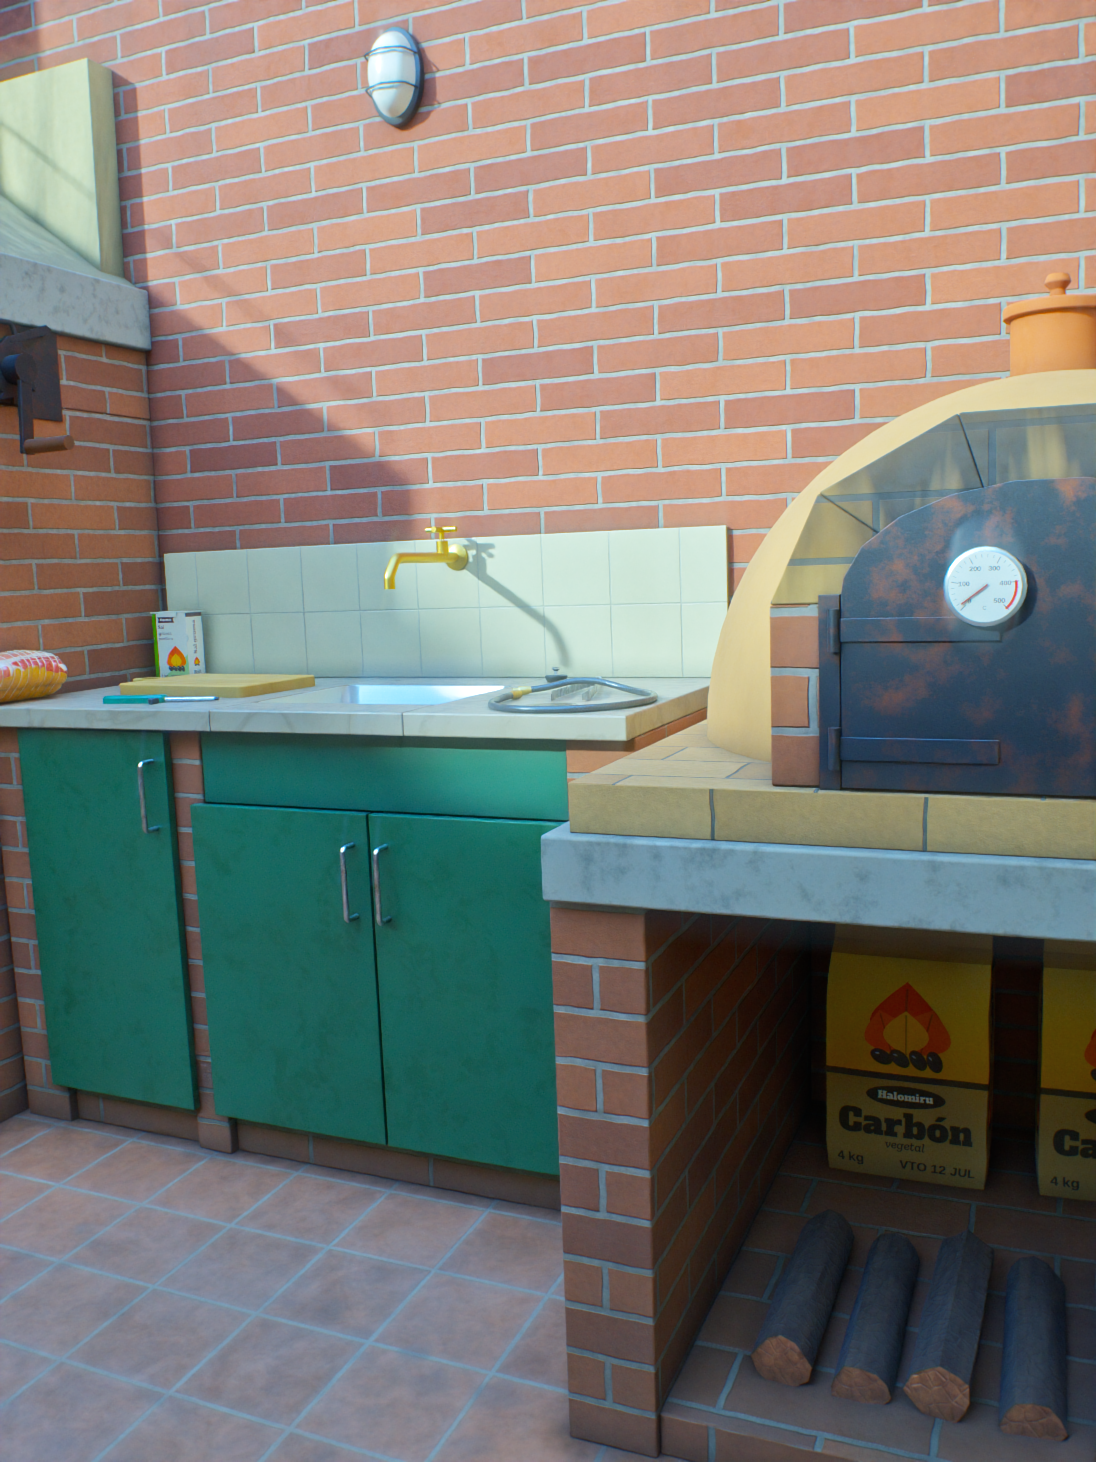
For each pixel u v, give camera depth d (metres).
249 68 2.681
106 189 2.823
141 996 2.373
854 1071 2.066
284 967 2.225
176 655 2.852
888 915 1.280
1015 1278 1.697
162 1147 2.406
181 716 2.216
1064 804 1.215
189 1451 1.545
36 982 2.513
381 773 2.118
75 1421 1.606
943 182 2.162
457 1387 1.658
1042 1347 1.530
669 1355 1.542
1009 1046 2.206
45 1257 2.014
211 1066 2.328
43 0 2.877
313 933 2.189
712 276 2.347
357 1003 2.172
